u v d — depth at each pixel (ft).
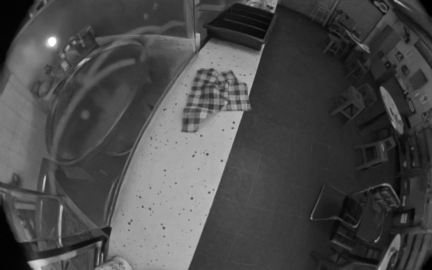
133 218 1.067
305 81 5.897
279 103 5.176
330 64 7.082
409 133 4.579
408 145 4.128
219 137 1.470
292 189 4.071
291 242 3.426
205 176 1.318
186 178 1.289
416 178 3.035
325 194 4.088
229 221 3.576
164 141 1.390
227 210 3.687
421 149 3.033
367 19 6.325
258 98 5.129
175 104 1.553
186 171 1.313
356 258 2.422
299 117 5.065
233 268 3.014
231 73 1.802
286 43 7.015
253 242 3.388
